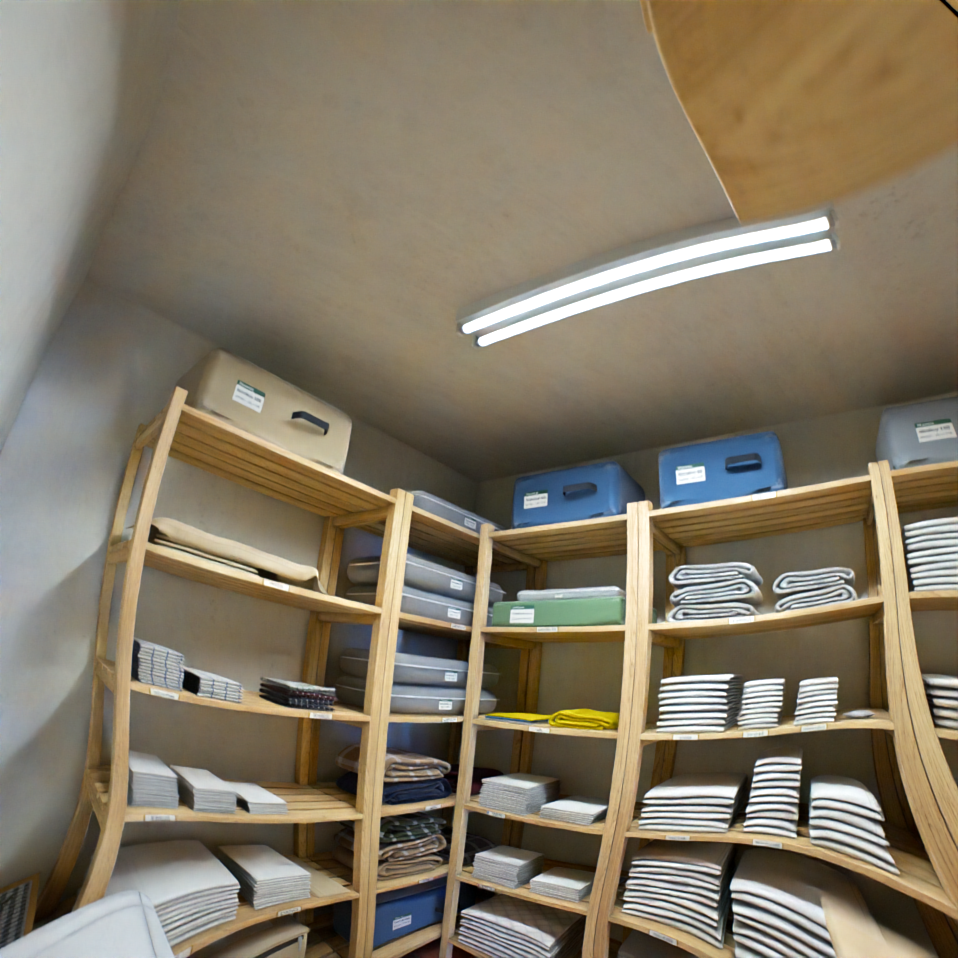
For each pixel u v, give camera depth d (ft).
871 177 0.574
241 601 5.926
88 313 4.487
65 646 3.918
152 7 1.896
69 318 4.275
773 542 6.184
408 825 5.739
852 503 4.751
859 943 0.354
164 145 2.948
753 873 3.760
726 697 4.788
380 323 5.603
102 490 4.638
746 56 0.466
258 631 6.035
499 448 8.494
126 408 4.972
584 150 3.147
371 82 2.616
